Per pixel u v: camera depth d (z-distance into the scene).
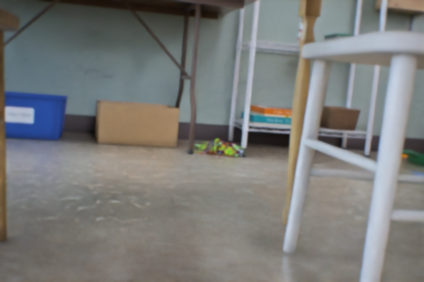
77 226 1.283
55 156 2.256
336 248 1.282
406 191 2.129
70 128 3.151
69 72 3.113
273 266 1.117
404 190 2.148
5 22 0.936
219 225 1.398
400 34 0.785
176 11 3.111
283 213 1.458
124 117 2.764
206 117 3.294
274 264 1.130
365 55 0.911
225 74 3.281
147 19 3.155
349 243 1.333
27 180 1.744
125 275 0.999
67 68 3.108
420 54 0.792
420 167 2.896
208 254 1.159
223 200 1.694
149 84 3.205
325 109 3.146
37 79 3.086
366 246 0.836
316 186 2.073
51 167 2.003
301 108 1.412
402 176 1.217
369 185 2.196
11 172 1.850
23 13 3.027
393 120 0.810
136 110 2.773
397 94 0.807
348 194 1.966
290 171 1.439
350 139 3.481
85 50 3.114
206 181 1.985
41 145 2.533
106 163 2.190
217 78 3.275
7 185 1.649
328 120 3.122
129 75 3.177
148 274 1.013
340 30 3.379
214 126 3.307
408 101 0.810
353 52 0.893
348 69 3.421
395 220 0.832
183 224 1.378
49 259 1.048
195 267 1.072
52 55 3.084
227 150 2.701
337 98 3.433
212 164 2.396
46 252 1.086
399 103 0.808
